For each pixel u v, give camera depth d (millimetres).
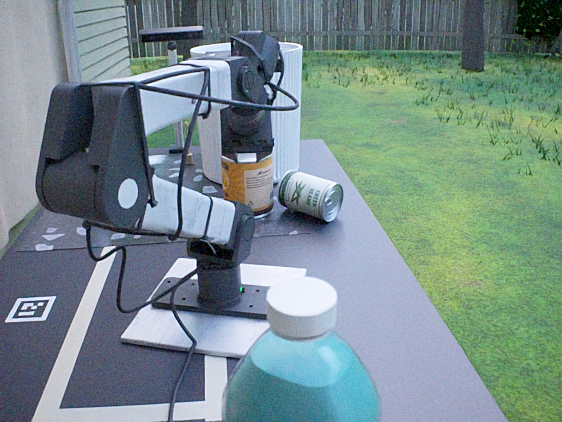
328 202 970
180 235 590
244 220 674
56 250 892
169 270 828
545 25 9928
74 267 836
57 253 881
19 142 1010
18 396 555
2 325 682
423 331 670
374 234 938
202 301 700
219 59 613
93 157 419
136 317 692
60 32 1295
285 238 929
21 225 1123
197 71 516
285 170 1180
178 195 521
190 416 537
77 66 1317
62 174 434
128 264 846
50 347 641
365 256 863
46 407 541
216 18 9837
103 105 419
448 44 10513
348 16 10084
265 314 683
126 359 623
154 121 489
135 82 418
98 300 745
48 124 444
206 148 1167
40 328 678
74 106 442
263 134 785
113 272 821
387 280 791
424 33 10350
